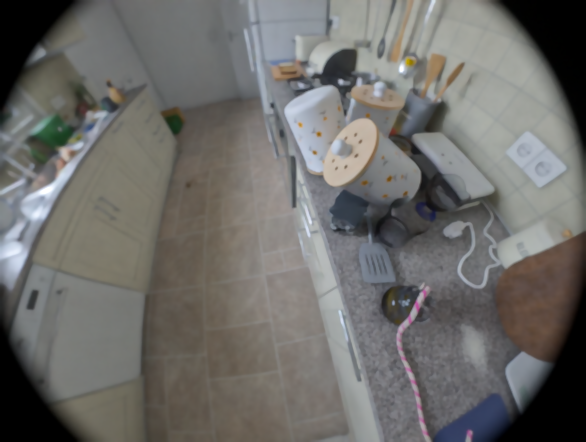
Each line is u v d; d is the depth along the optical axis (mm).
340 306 522
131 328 899
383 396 241
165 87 2405
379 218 432
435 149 438
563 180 229
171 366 941
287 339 1031
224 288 1218
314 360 958
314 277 1032
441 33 407
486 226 393
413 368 259
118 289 891
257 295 1186
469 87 399
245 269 1287
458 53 387
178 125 2376
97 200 848
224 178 1798
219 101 2858
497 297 292
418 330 293
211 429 751
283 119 703
